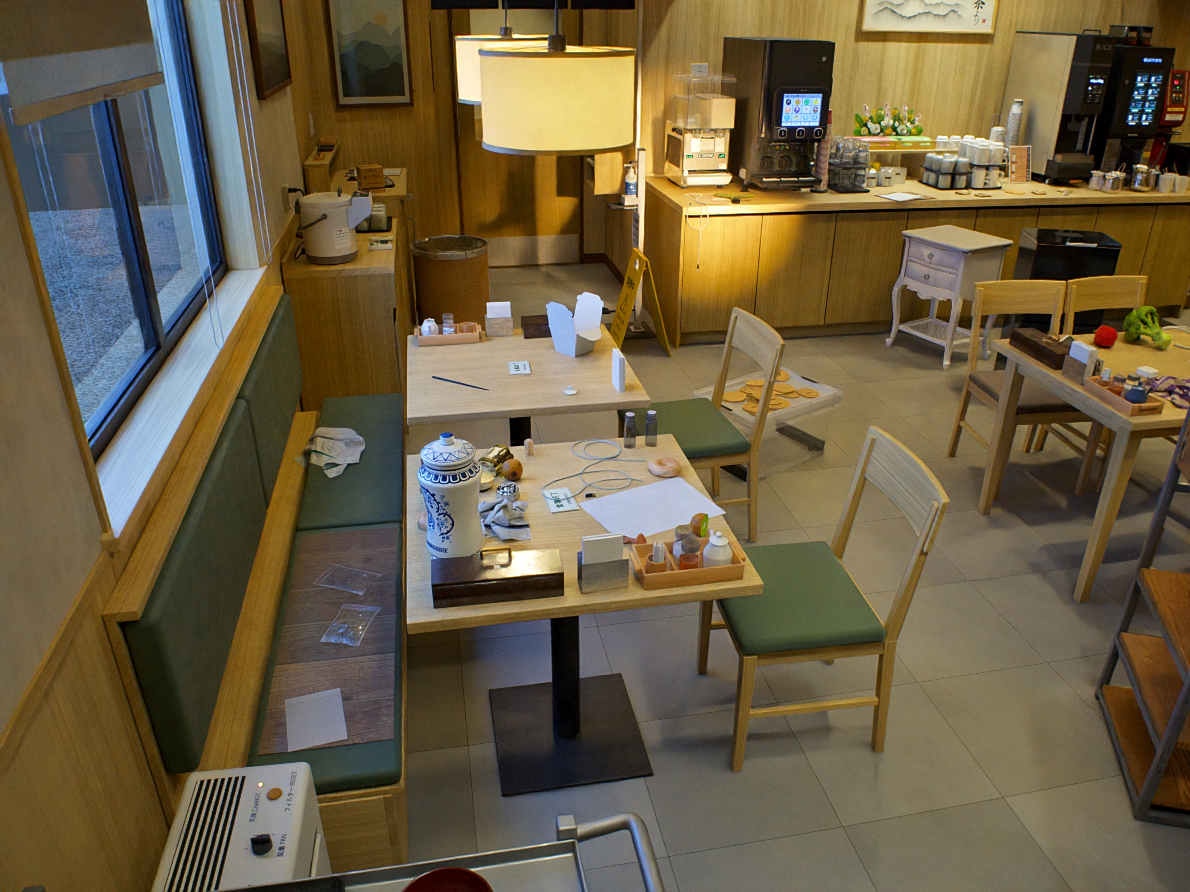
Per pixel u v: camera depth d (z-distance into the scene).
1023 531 3.415
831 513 3.538
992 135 5.763
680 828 2.167
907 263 5.040
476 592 1.791
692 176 5.244
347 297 3.662
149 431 1.890
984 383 3.643
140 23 1.862
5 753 1.104
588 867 2.065
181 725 1.615
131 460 1.767
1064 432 4.228
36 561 1.260
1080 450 3.630
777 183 4.989
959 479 3.797
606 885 2.021
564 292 6.273
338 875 1.051
